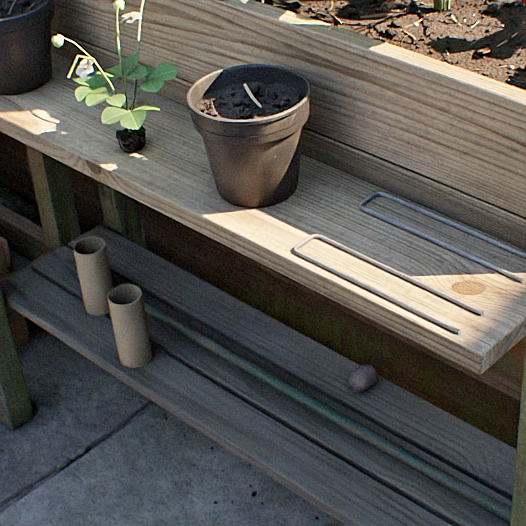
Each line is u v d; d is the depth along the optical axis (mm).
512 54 934
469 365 787
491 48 941
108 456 1741
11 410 1777
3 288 1713
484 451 1379
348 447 1404
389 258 867
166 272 1713
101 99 974
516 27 961
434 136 876
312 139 977
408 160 908
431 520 1302
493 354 786
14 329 1931
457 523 1297
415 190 919
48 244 1887
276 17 939
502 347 792
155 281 1697
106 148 1027
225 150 898
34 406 1841
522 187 837
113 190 1766
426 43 952
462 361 791
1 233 2005
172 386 1516
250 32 967
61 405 1838
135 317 1507
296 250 878
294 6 1023
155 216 2010
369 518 1312
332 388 1489
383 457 1386
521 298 818
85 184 2127
